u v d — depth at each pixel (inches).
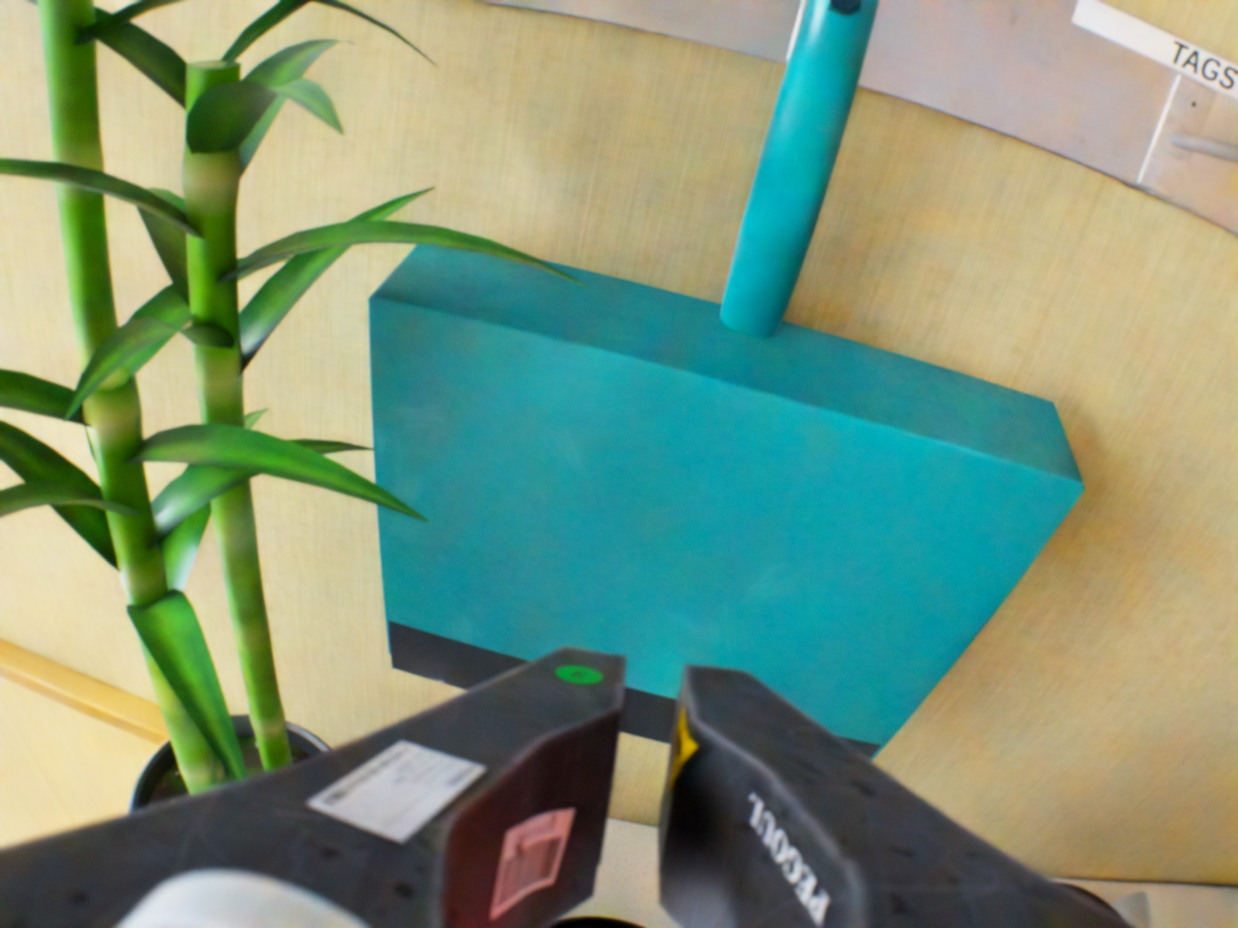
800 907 2.52
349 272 12.50
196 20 10.21
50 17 6.16
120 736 21.02
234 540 10.02
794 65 8.53
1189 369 11.62
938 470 9.87
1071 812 18.75
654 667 13.66
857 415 9.64
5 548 17.92
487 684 3.47
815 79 8.50
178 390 14.23
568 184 11.36
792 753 3.14
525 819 2.90
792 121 8.83
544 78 10.50
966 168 10.49
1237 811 18.50
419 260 10.47
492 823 2.58
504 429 10.73
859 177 10.80
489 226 11.85
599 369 9.82
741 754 3.11
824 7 8.04
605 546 11.87
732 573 11.76
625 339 9.90
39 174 6.16
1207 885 20.70
